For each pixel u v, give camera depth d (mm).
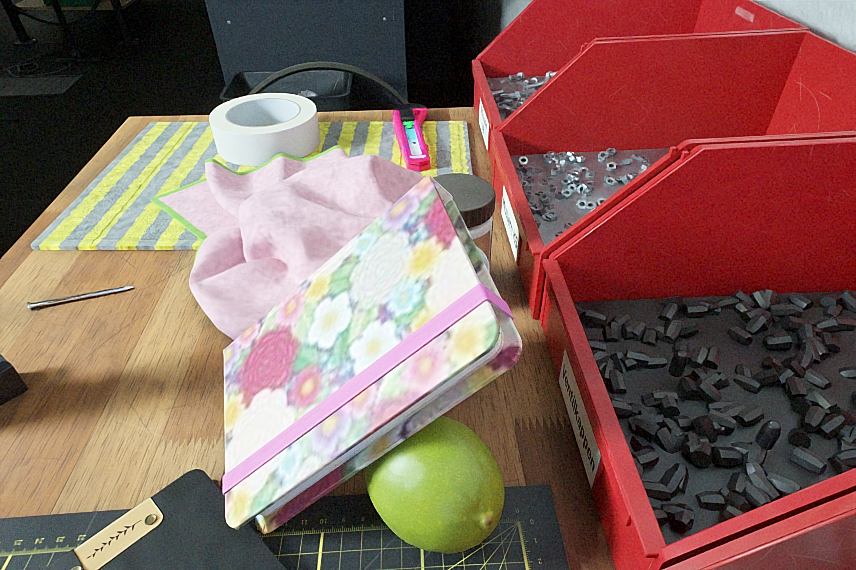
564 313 333
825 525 188
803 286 398
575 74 502
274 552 284
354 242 316
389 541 287
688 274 386
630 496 243
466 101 2964
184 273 467
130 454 333
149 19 4243
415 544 259
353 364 272
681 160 335
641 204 350
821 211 359
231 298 428
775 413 319
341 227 470
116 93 3096
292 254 450
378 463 264
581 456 319
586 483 314
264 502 268
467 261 254
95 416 355
